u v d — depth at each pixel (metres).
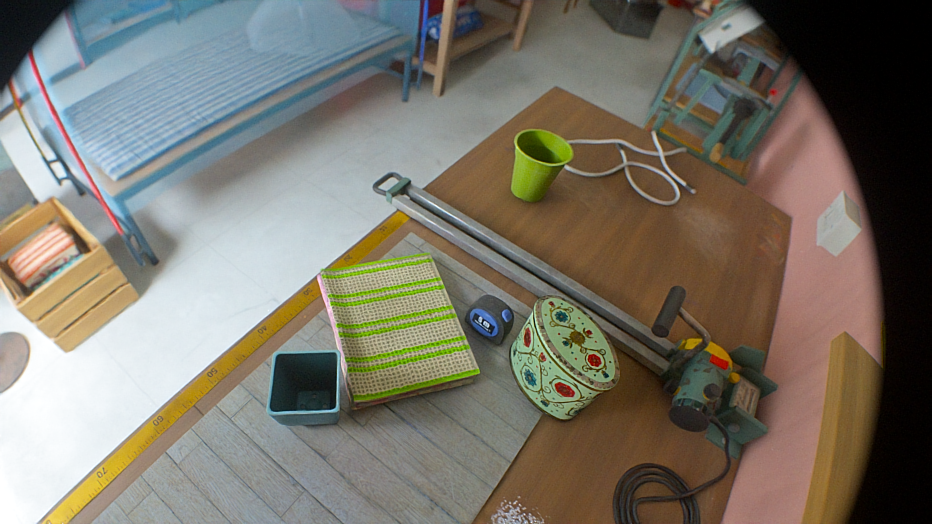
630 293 0.754
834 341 0.292
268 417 0.576
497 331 0.634
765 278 0.816
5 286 1.258
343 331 0.620
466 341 0.642
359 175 2.146
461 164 0.903
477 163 0.910
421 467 0.559
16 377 1.416
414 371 0.607
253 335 0.643
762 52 1.345
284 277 1.770
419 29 2.877
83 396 1.422
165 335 1.580
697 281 0.788
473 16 2.740
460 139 2.386
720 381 0.563
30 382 1.424
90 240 1.440
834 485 0.216
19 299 1.221
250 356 0.625
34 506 1.208
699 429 0.549
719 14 1.478
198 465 0.534
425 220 0.780
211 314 1.646
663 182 0.947
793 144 1.258
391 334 0.637
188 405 0.576
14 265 1.410
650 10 3.375
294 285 1.752
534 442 0.593
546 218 0.837
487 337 0.668
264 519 0.508
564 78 2.935
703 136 2.742
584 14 3.770
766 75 2.815
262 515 0.510
